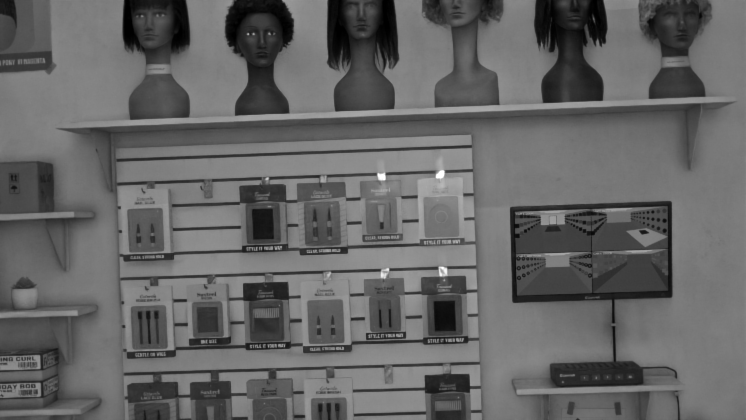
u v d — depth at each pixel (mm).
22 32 4410
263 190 4250
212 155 4373
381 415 4343
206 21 4383
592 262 4177
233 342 4355
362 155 4336
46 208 4277
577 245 4170
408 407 4326
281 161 4349
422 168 4326
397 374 4328
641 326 4311
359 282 4335
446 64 4344
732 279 4298
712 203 4301
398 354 4328
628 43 4316
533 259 4183
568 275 4187
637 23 4315
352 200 4350
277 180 4349
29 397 4190
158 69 4224
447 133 4344
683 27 4055
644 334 4311
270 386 4247
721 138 4301
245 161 4355
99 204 4399
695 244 4304
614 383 4077
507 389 4332
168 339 4271
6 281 4413
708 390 4300
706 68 4304
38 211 4189
